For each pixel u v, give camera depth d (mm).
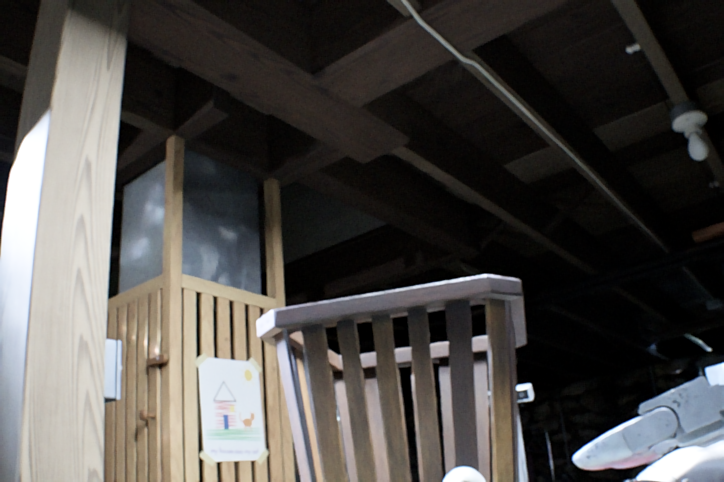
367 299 706
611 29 1993
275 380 1976
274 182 2236
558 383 7095
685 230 3692
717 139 2637
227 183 2139
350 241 3461
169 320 1729
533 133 2565
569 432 6817
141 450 1668
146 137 2023
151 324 1760
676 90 1915
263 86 1717
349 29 1665
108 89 1200
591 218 3413
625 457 317
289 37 1681
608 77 2242
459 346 686
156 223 2013
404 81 1751
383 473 898
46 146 1062
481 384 916
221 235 2052
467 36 1594
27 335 948
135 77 1859
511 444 669
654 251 3984
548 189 3047
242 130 2171
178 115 1933
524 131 2546
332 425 699
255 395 1893
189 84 1937
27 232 1026
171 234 1815
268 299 2051
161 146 1986
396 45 1608
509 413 676
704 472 422
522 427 7151
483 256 3392
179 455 1624
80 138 1121
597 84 2279
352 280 3393
